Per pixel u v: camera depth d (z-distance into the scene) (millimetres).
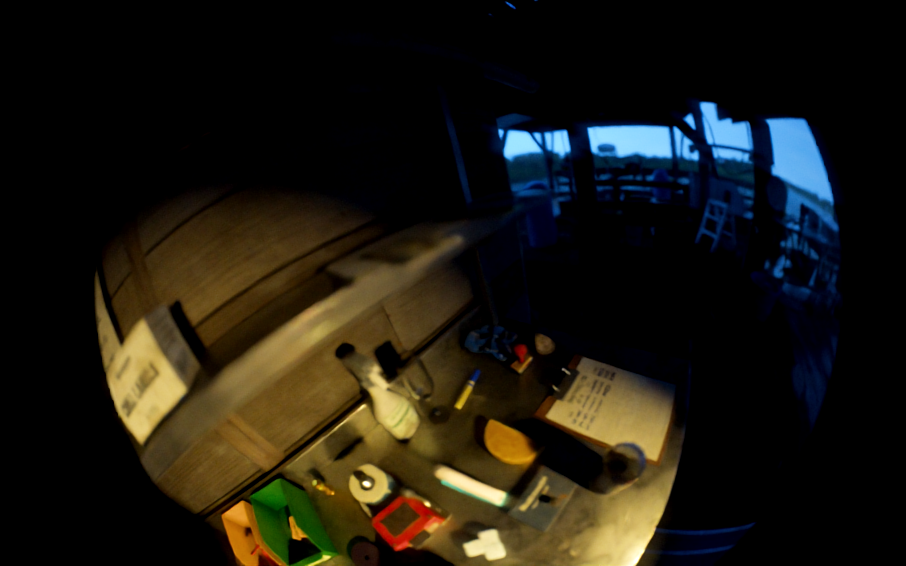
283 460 330
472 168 714
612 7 340
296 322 159
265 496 217
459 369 651
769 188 575
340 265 281
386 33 335
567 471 320
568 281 2547
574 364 554
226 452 209
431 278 656
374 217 496
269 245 327
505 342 676
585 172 2115
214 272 241
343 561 157
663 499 173
